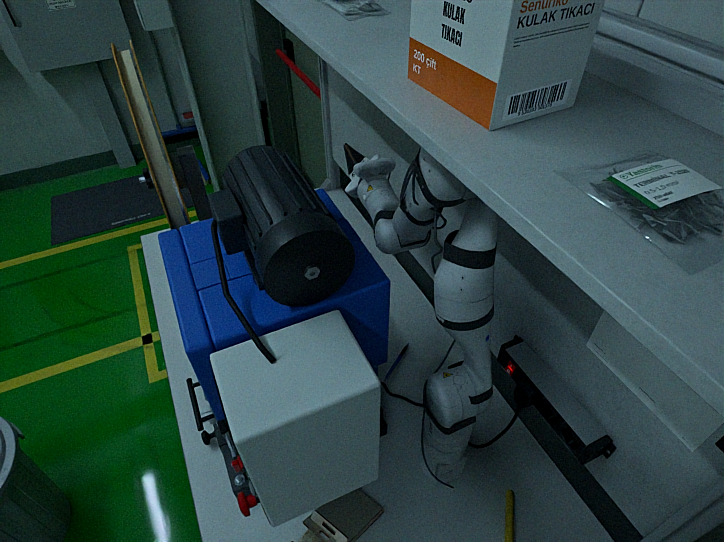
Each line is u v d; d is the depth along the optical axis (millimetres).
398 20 757
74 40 2869
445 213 1093
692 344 289
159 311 1392
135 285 2693
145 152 877
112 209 3220
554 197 401
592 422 825
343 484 785
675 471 695
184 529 1759
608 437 806
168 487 1872
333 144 1671
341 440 678
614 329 722
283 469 660
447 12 479
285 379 629
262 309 719
